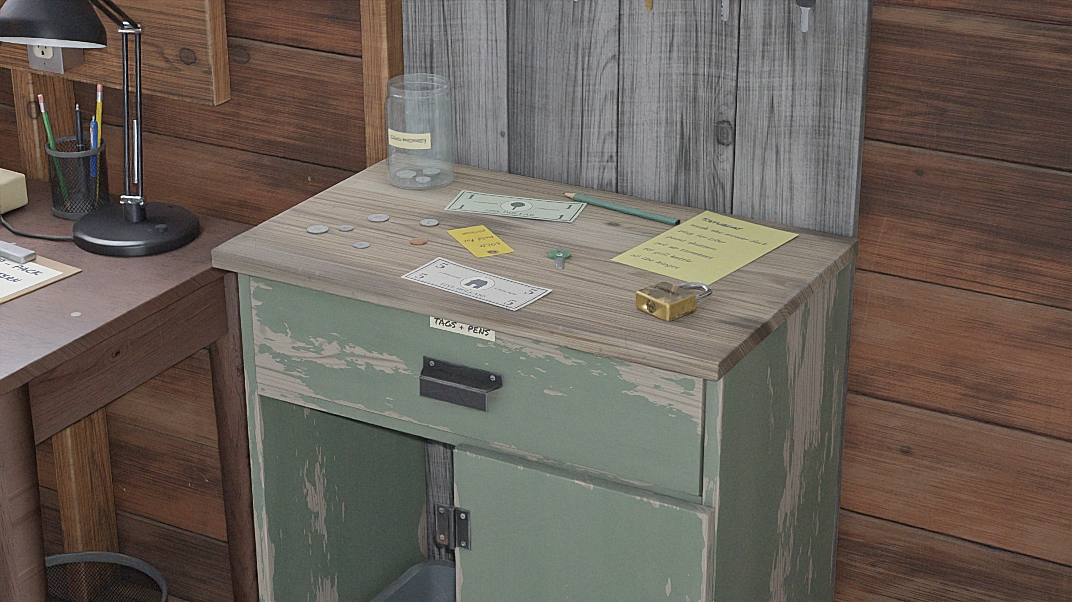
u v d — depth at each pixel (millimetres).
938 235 2341
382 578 2649
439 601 2681
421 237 2257
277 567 2419
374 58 2547
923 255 2359
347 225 2289
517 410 2124
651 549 2080
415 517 2696
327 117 2730
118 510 3230
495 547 2186
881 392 2453
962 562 2479
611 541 2103
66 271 2584
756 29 2225
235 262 2215
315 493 2462
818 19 2184
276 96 2762
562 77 2373
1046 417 2355
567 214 2320
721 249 2217
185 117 2858
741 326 2025
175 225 2690
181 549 3183
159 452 3130
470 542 2201
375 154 2600
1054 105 2218
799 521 2282
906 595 2536
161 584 2784
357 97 2693
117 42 2754
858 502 2524
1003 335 2346
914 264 2369
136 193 2960
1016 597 2458
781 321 2079
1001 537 2440
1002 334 2346
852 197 2238
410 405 2196
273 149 2798
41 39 2444
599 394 2063
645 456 2061
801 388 2200
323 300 2205
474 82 2438
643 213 2309
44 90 2892
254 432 2335
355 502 2551
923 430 2441
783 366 2135
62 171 2739
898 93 2305
